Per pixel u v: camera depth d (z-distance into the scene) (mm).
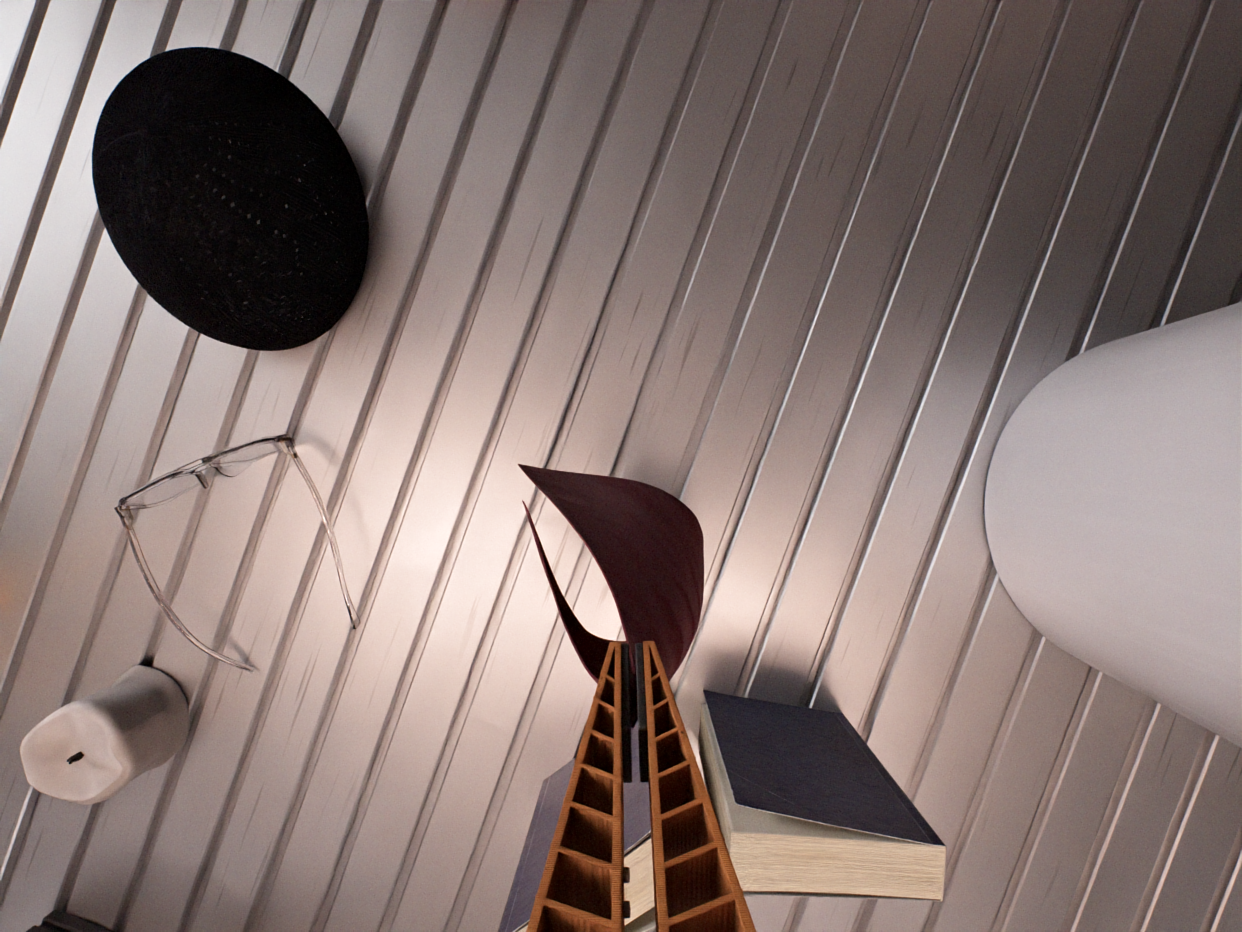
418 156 524
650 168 521
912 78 515
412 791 531
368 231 524
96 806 544
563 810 126
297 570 530
